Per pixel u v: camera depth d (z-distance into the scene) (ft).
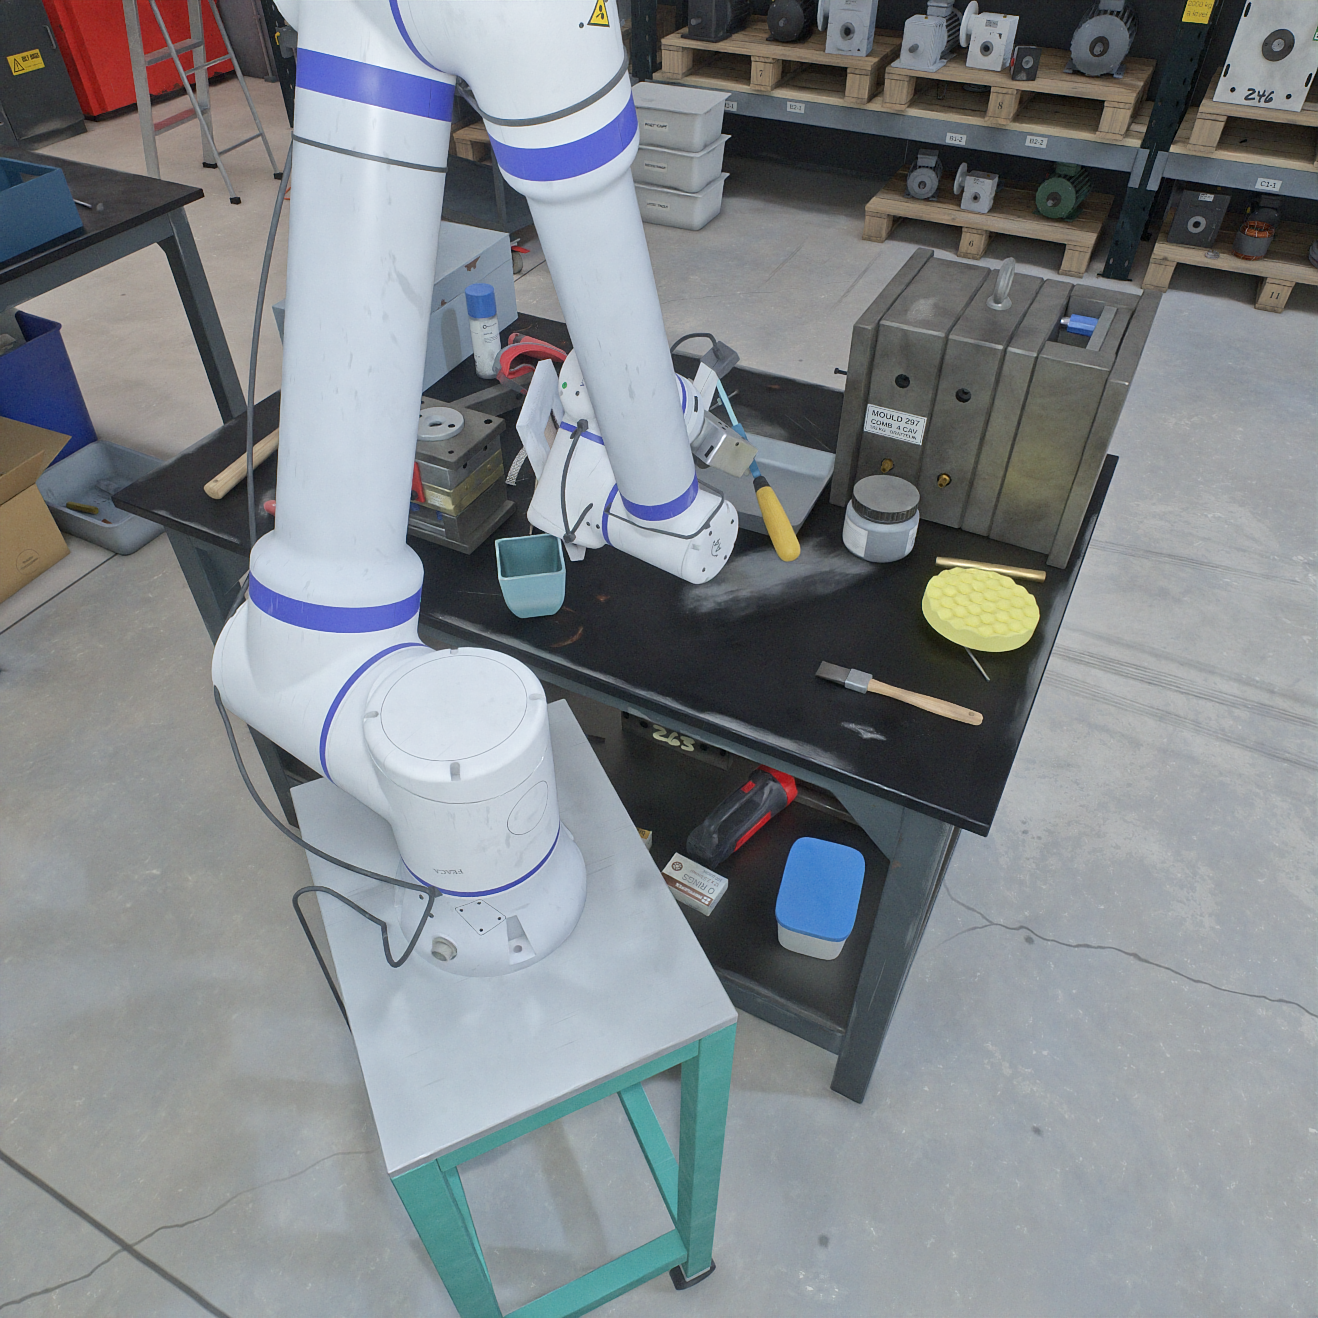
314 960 6.510
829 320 13.052
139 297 13.666
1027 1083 5.911
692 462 3.503
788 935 5.609
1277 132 12.951
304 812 3.756
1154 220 15.238
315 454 2.797
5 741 7.886
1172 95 12.295
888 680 4.254
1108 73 13.192
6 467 9.208
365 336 2.663
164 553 9.598
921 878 4.285
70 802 7.449
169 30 19.625
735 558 4.856
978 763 3.923
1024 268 14.183
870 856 6.202
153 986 6.386
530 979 3.265
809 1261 5.249
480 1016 3.175
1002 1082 5.916
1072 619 8.846
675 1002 3.205
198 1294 5.156
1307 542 9.620
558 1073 3.042
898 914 4.519
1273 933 6.611
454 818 2.803
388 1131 2.923
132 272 14.257
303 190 2.536
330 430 2.762
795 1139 5.690
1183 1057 6.018
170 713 8.093
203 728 7.974
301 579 2.911
